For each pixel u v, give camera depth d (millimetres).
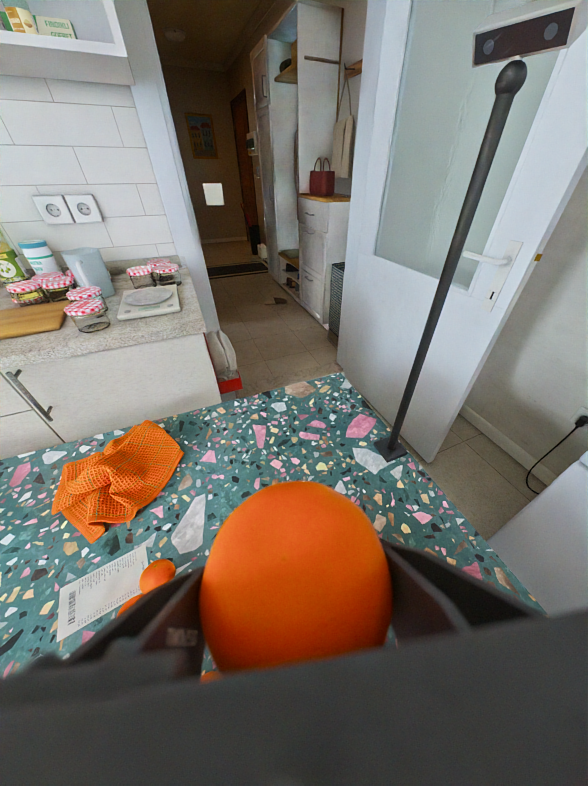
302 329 2640
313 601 58
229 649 56
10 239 907
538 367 1262
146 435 652
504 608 58
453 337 1075
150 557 468
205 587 67
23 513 524
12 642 380
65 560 462
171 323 745
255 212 4836
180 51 3778
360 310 1602
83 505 536
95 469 520
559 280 1105
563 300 1110
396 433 603
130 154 906
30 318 727
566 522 716
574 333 1104
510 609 57
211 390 930
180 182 1007
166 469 599
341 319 1941
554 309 1146
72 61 634
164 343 767
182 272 1112
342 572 61
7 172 819
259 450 651
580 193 980
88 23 718
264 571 63
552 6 218
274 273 3539
